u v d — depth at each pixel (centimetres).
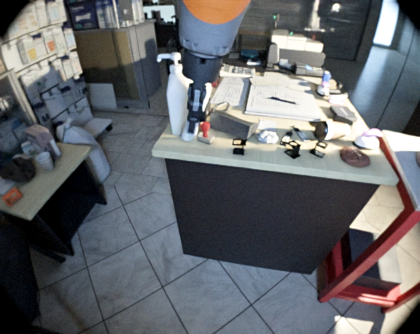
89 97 251.2
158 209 142.2
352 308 94.7
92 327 89.2
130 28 206.1
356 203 69.2
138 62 234.5
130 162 178.7
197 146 69.2
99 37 211.6
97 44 217.1
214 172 72.0
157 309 97.1
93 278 107.1
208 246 107.1
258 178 70.0
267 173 67.9
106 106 254.3
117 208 142.8
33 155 111.2
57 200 133.2
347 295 87.8
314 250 92.4
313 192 69.5
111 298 100.0
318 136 71.1
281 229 86.2
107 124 206.4
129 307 97.3
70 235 114.3
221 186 75.9
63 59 157.5
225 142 70.8
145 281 107.2
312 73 121.8
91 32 208.5
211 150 67.5
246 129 69.5
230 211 84.6
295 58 136.0
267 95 95.2
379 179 58.6
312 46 129.6
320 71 120.9
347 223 76.6
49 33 138.8
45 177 98.0
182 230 101.4
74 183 134.1
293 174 66.1
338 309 95.0
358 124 80.5
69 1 195.2
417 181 53.8
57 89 166.3
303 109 85.2
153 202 146.7
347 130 69.4
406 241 120.1
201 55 37.1
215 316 95.2
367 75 366.6
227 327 91.5
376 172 59.7
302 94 96.7
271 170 64.2
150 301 99.8
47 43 139.2
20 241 73.2
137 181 161.9
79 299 98.4
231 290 104.2
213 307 98.2
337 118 77.2
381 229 128.0
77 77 186.0
